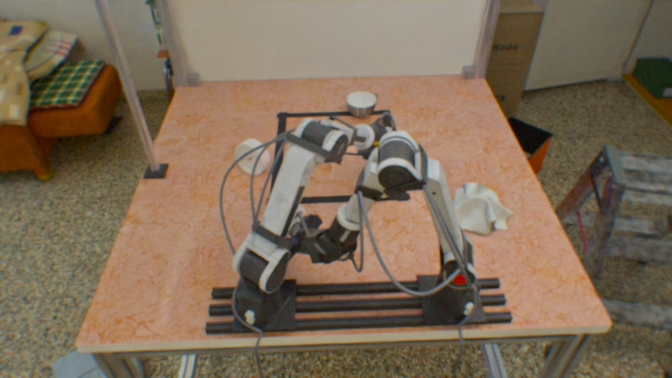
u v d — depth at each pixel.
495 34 2.788
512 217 1.284
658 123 3.129
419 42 1.755
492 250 1.200
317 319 1.037
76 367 1.867
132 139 3.059
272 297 1.003
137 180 2.767
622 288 2.184
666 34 3.271
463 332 1.043
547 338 1.091
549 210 1.301
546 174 2.769
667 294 2.157
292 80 1.825
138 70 3.258
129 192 2.692
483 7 1.678
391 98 1.725
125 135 3.092
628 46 3.304
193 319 1.064
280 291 1.084
